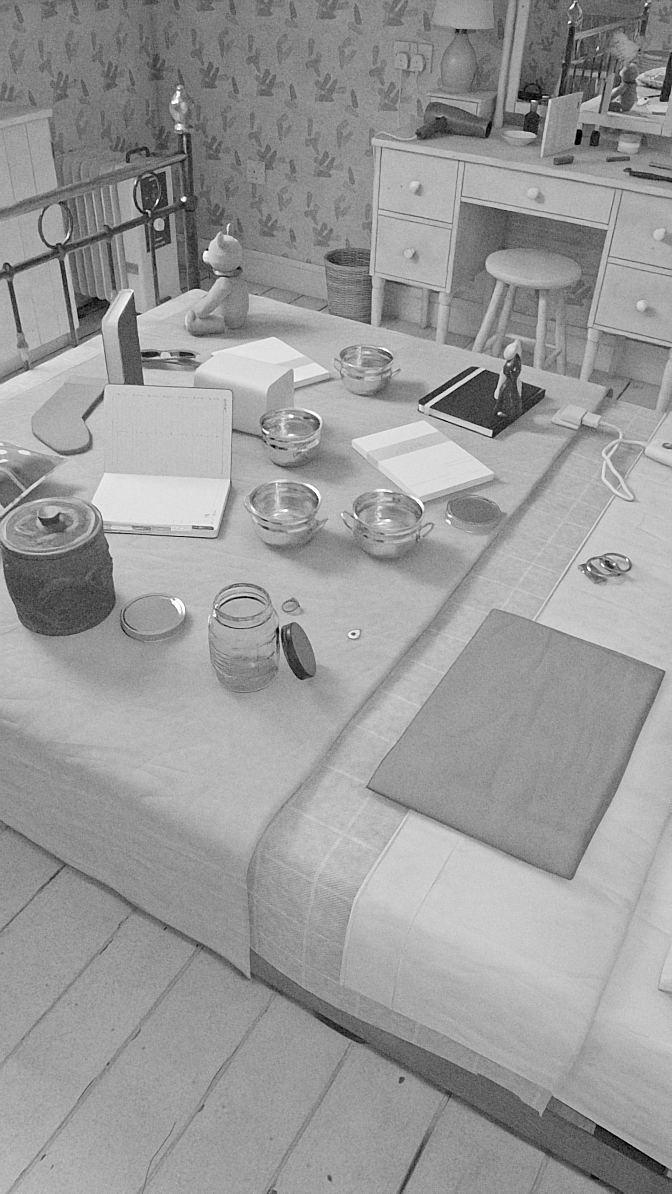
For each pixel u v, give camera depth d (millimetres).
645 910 878
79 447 1492
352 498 1411
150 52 3414
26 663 1097
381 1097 1275
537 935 839
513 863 901
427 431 1554
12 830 1614
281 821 944
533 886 880
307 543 1314
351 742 1027
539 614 1207
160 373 1739
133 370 1518
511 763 996
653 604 1229
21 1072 1286
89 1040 1327
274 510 1354
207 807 940
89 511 1131
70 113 3193
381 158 2702
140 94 3451
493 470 1488
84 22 3096
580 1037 797
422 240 2782
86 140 3303
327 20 3015
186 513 1343
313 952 955
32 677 1075
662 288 2483
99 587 1132
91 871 1159
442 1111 1263
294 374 1715
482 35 2789
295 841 925
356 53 3028
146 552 1287
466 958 830
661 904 883
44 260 1708
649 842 925
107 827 1049
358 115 3149
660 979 769
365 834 932
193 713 1046
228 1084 1284
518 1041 849
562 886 881
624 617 1206
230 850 920
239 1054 1318
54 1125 1232
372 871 891
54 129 3158
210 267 3850
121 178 1800
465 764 990
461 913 854
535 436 1582
